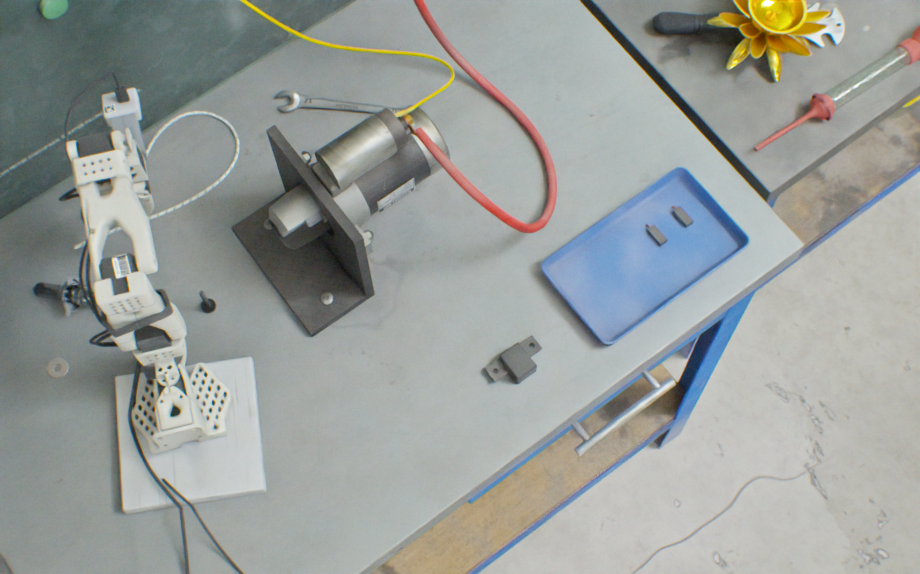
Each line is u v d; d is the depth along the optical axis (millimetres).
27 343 1530
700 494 2311
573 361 1511
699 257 1551
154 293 1300
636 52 1784
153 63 1525
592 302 1533
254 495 1460
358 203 1446
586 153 1609
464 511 2105
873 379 2383
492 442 1477
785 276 2460
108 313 1283
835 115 1735
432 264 1558
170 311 1320
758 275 1546
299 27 1657
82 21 1391
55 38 1386
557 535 2289
